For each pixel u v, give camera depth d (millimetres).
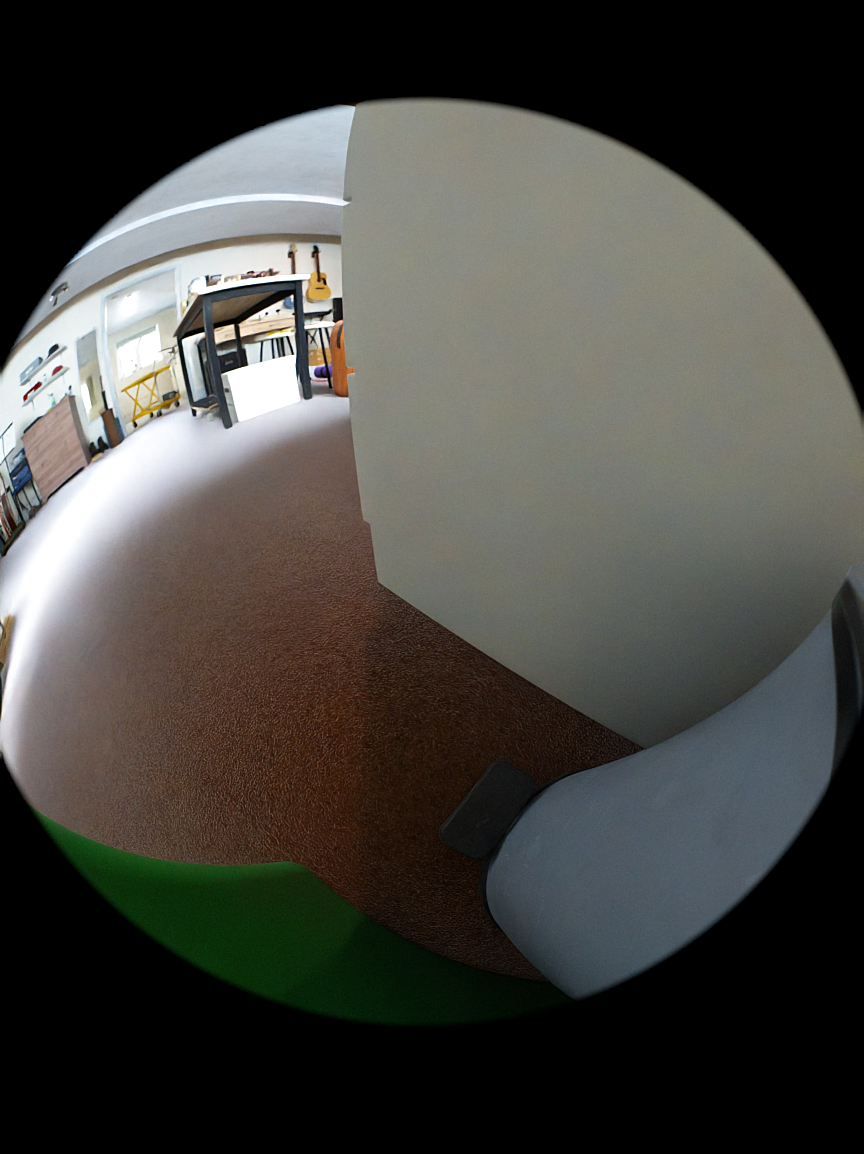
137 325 2330
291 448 829
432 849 182
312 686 306
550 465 168
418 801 219
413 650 347
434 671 327
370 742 264
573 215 55
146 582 406
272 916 54
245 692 289
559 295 99
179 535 512
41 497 1050
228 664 313
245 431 1039
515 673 324
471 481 218
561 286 94
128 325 2118
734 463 84
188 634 338
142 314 2107
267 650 335
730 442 80
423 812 211
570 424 144
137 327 2364
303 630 362
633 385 106
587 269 78
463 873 161
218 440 996
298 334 1118
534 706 292
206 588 406
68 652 247
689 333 65
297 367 1506
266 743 249
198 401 1525
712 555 116
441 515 262
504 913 85
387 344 187
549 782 211
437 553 297
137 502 654
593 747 247
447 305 141
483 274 113
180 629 342
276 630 359
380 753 255
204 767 210
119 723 207
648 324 79
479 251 102
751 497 82
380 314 172
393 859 172
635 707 217
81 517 640
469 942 92
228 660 318
